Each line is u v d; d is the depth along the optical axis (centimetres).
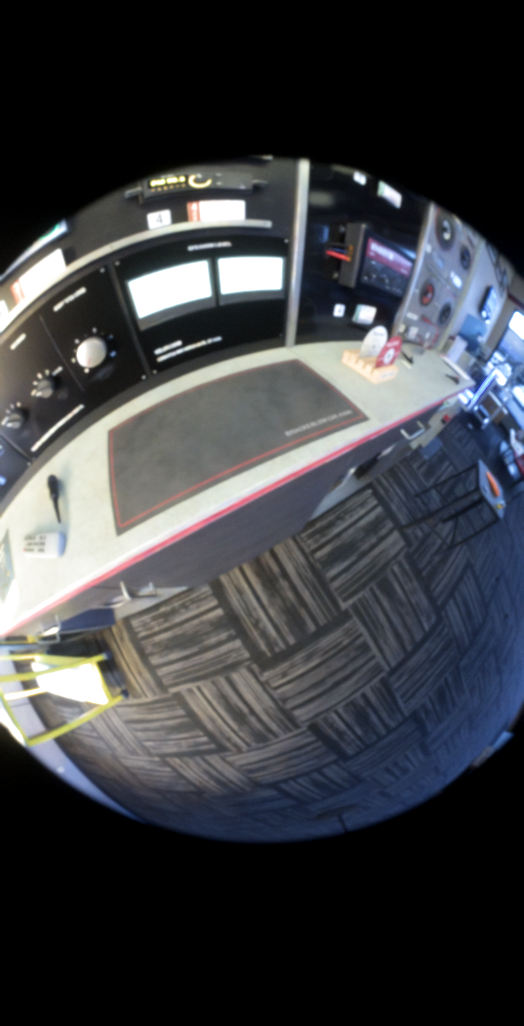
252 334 34.8
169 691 72.2
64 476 26.6
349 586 101.0
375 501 122.4
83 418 28.7
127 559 22.5
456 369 55.1
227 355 37.5
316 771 38.8
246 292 24.0
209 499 24.7
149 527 23.1
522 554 91.6
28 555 18.3
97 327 16.3
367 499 122.9
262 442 27.8
